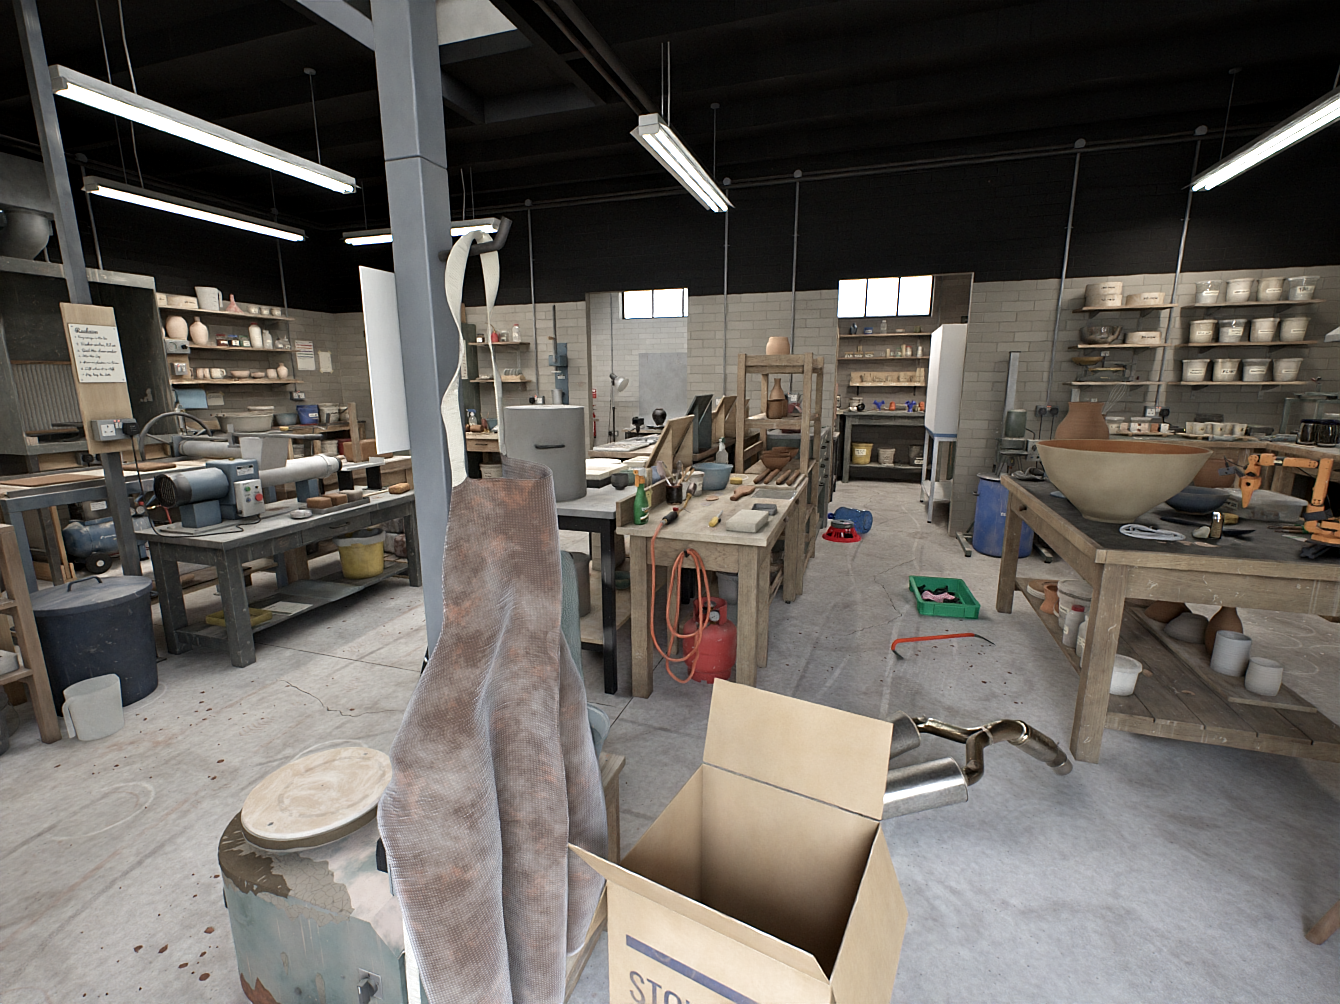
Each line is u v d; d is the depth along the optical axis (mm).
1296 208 4056
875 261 4918
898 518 5807
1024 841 1761
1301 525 2224
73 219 2527
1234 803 1914
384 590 3881
